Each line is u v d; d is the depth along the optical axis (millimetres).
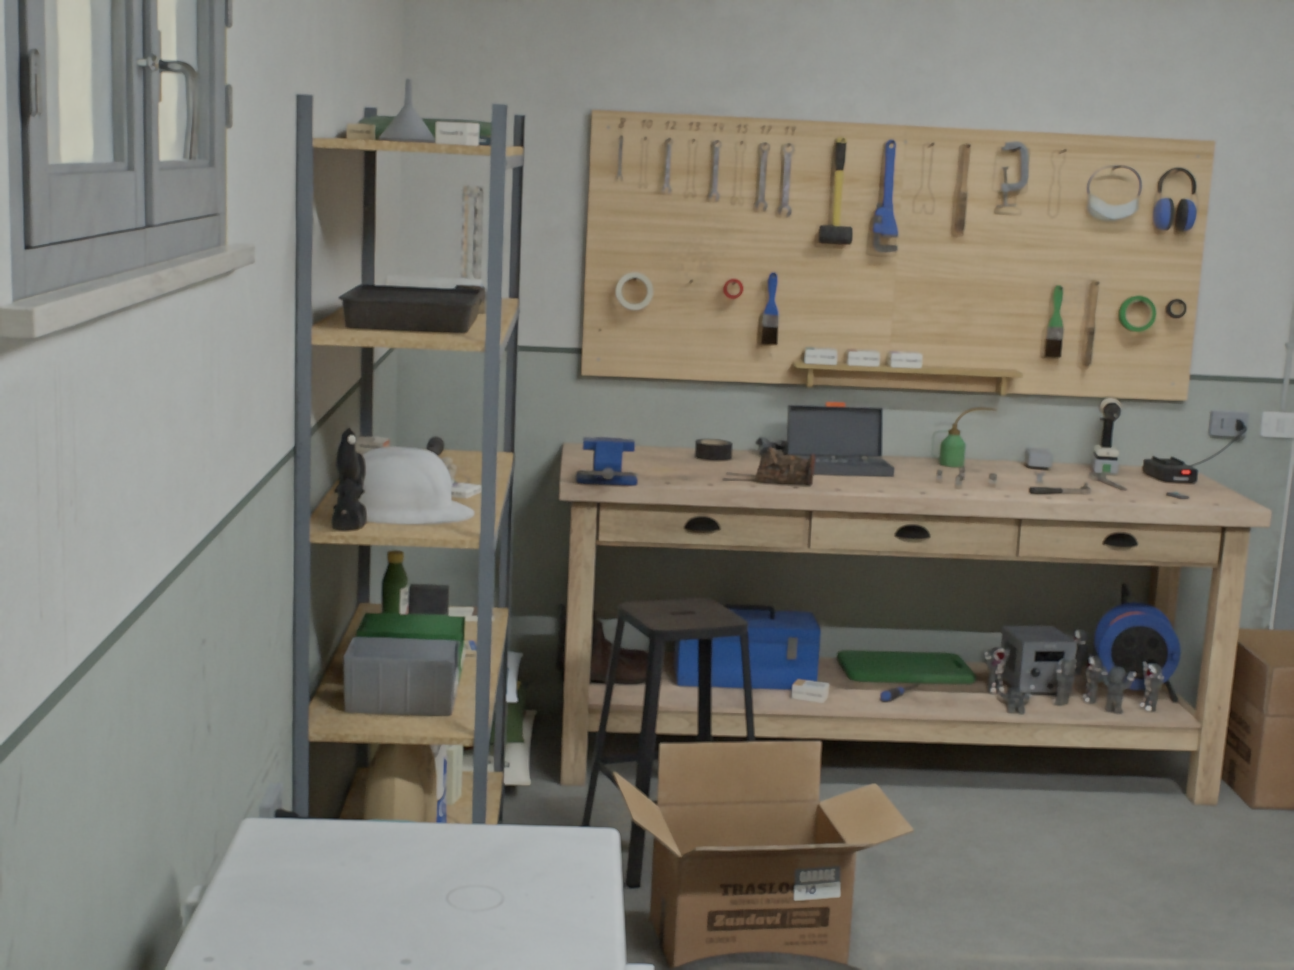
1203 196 5091
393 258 4917
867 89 5023
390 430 5013
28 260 1676
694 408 5196
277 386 3089
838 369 5067
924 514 4688
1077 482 4950
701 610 4292
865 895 4174
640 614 4227
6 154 1594
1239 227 5150
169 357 2262
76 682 1889
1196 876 4384
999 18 4997
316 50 3381
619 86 4993
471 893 2157
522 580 5284
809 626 4970
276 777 3243
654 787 4816
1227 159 5107
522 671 5344
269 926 2040
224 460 2645
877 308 5121
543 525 5251
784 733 4814
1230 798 4949
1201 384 5243
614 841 2345
